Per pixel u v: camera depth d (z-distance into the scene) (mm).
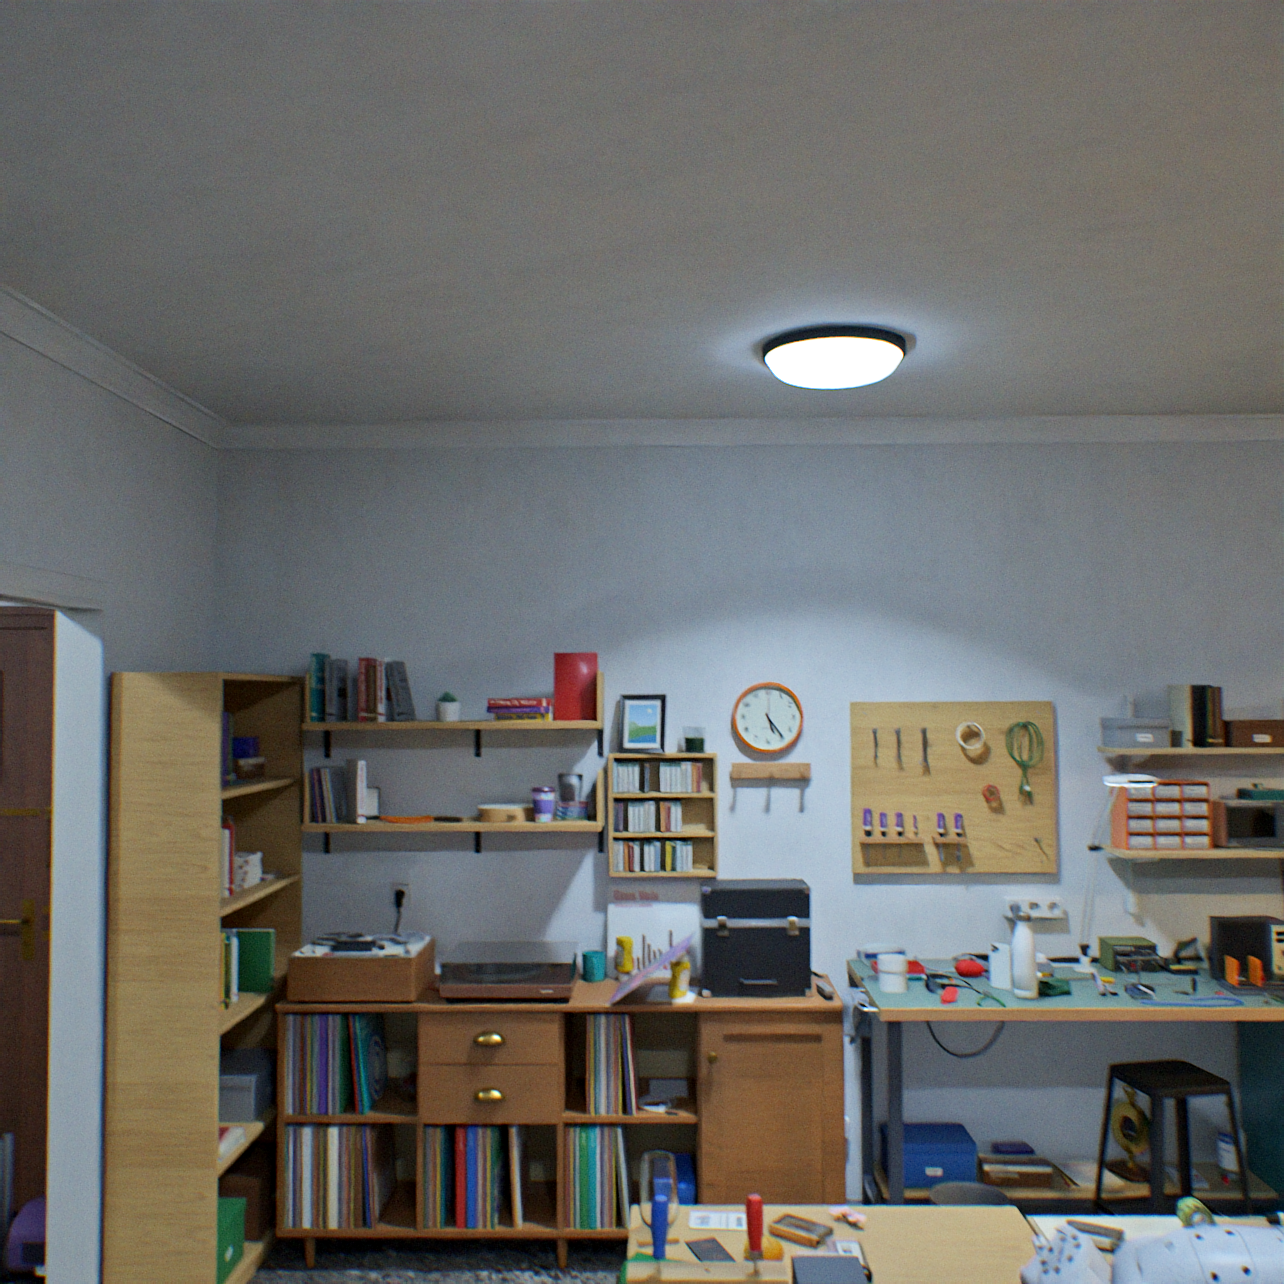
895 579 4371
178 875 3530
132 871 3533
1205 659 4341
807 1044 3874
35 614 4404
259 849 4309
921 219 2526
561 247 2673
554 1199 4113
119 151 2194
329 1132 3909
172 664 4035
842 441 4383
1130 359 3589
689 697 4366
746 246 2673
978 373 3737
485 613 4391
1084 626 4353
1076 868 4318
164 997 3516
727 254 2720
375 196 2397
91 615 3525
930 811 4305
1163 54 1879
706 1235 2419
